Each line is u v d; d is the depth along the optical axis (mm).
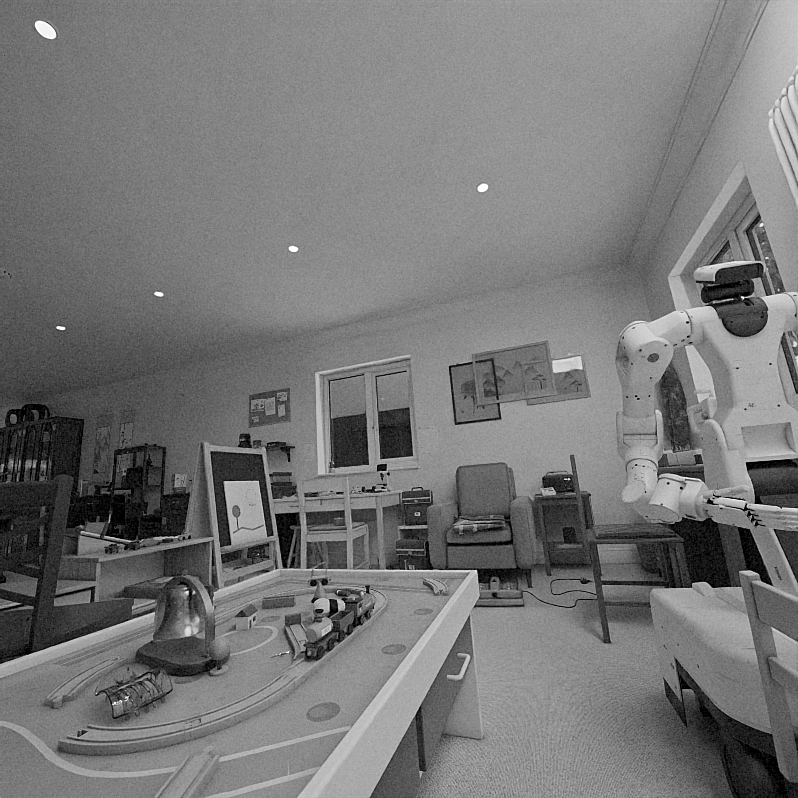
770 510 749
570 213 2733
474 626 2029
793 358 1935
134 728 510
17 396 6076
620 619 1952
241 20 1454
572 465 1879
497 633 1912
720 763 944
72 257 2786
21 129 1794
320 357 4551
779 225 1556
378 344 4302
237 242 2785
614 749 1036
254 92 1736
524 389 3643
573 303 3629
